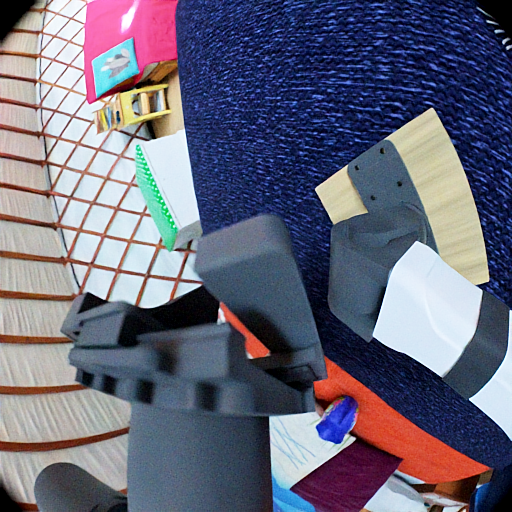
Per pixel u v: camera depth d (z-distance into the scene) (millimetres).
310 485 488
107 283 1598
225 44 244
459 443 184
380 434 437
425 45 76
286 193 337
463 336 65
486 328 55
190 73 344
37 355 662
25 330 646
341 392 499
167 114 1685
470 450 149
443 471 237
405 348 106
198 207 624
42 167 1205
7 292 564
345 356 403
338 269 143
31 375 527
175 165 1495
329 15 123
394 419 364
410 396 293
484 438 121
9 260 667
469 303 73
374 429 450
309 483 494
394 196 190
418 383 269
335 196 262
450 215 150
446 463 231
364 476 411
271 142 305
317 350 68
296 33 166
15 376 398
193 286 1918
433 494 272
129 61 907
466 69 56
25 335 630
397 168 172
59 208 1430
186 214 1467
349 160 228
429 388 250
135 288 1700
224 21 210
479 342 55
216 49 262
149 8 582
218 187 482
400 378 303
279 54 203
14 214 773
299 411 74
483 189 108
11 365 404
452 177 131
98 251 1612
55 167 1350
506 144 60
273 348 72
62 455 377
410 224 124
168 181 1439
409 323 99
